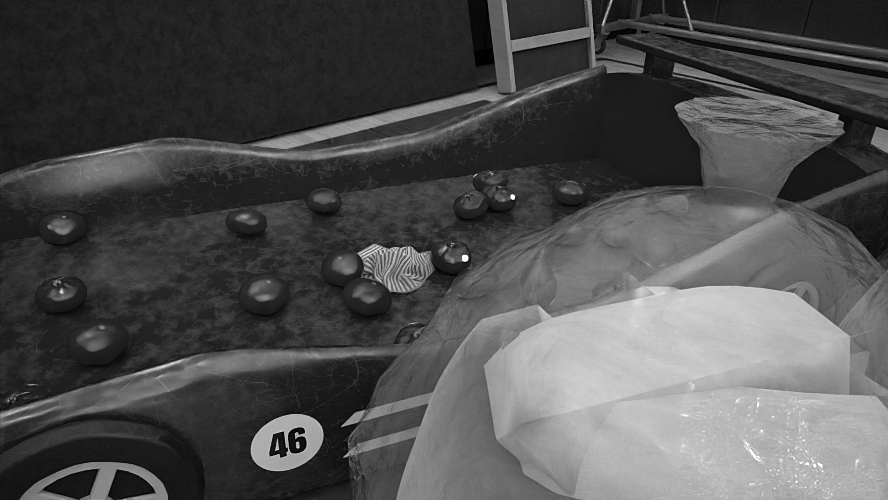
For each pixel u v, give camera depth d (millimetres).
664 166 2088
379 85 3219
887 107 1505
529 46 3602
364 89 3165
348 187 2085
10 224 1749
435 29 3403
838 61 3661
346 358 1076
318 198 1886
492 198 1945
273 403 1042
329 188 2061
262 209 1965
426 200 2046
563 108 2269
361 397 1107
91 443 907
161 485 990
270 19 2804
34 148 2296
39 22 2256
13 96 2235
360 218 1924
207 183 1905
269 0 2790
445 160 2179
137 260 1682
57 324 1431
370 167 2084
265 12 2785
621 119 2247
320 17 2959
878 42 4079
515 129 2231
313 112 2999
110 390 940
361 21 3103
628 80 2179
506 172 2266
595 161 2377
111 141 2456
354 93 3131
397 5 3226
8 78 2219
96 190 1795
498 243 1804
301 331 1426
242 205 1975
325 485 1193
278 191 2000
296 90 2929
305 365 1046
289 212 1950
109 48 2410
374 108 3218
